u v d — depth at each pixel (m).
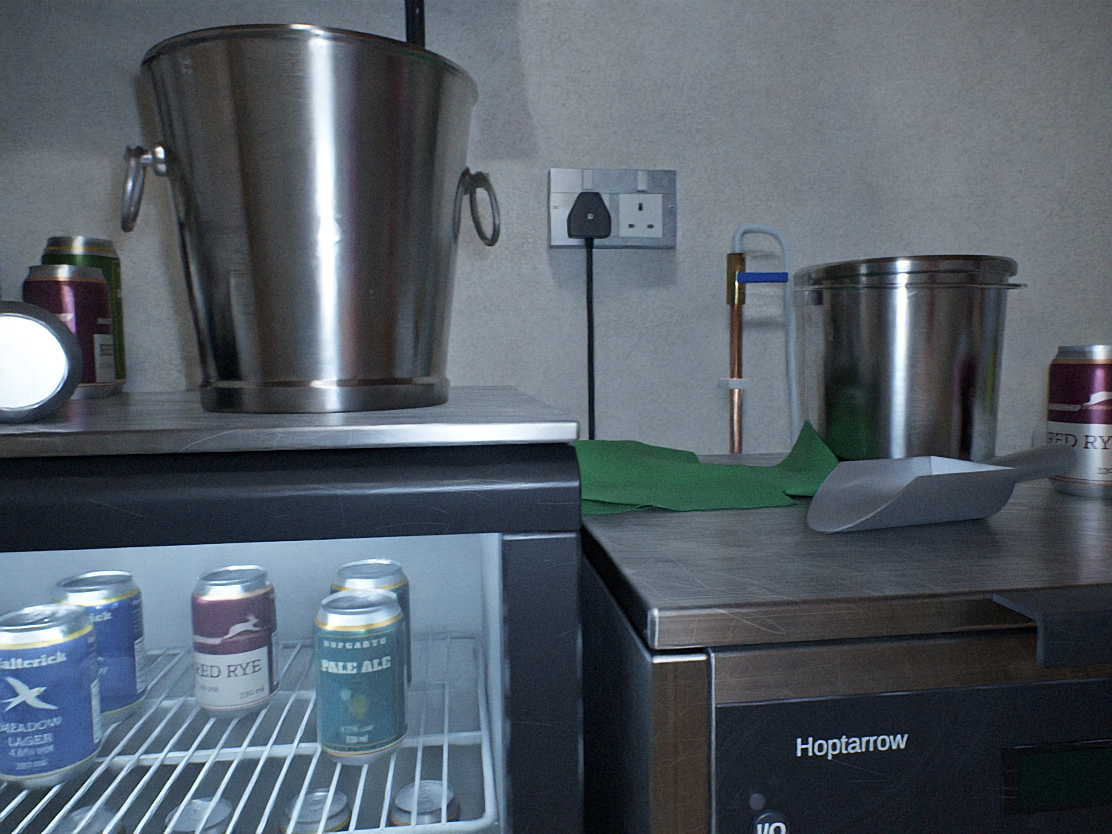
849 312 0.707
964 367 0.685
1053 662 0.356
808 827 0.382
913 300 0.679
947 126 1.033
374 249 0.491
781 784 0.379
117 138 0.911
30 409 0.442
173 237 0.926
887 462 0.579
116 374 0.800
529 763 0.432
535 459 0.430
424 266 0.519
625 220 0.944
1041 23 1.040
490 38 0.955
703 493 0.642
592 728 0.538
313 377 0.491
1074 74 1.050
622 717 0.435
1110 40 1.053
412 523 0.415
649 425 1.012
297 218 0.473
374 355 0.503
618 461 0.698
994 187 1.047
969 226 1.047
